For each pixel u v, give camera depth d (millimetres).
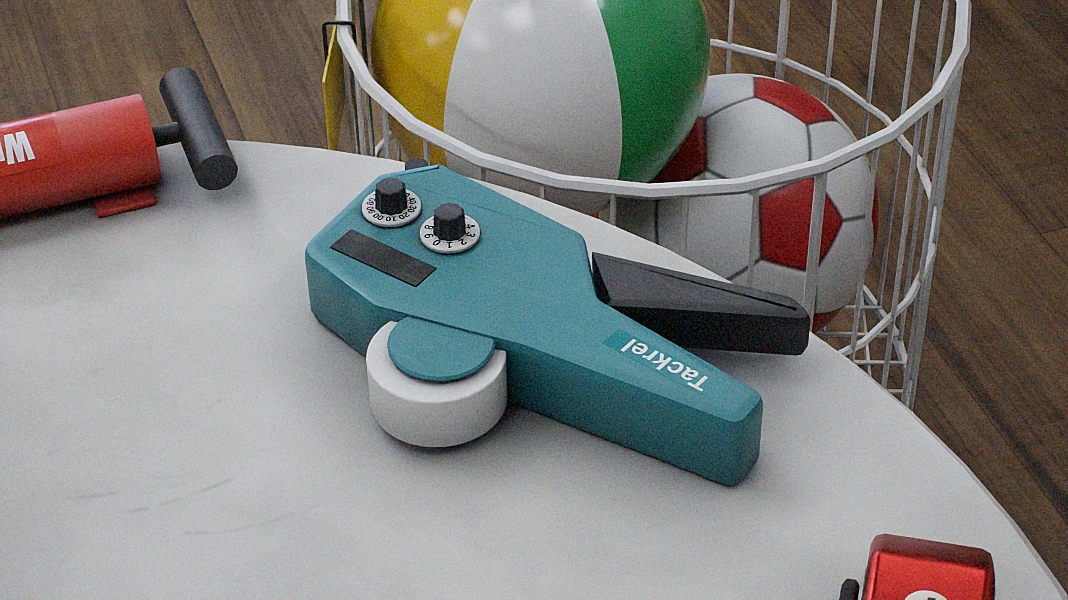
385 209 996
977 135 2349
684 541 902
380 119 2384
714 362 985
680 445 921
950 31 2500
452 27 1405
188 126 1073
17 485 932
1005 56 2461
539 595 881
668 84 1432
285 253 1047
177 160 1104
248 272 1037
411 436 934
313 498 924
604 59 1399
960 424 2012
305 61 2470
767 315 960
